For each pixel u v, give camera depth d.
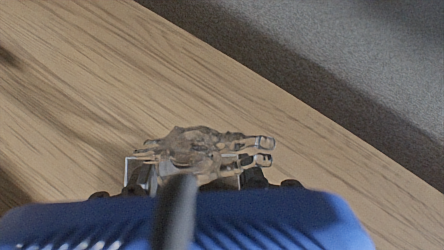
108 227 0.073
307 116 0.339
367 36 0.322
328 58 0.331
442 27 0.327
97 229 0.072
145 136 0.333
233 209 0.076
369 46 0.319
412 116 0.316
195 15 0.400
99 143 0.331
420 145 0.332
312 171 0.321
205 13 0.383
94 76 0.354
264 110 0.341
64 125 0.337
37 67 0.359
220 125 0.336
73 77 0.354
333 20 0.328
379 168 0.322
